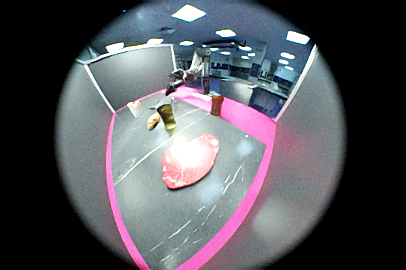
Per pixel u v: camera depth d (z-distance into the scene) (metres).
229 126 0.413
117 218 0.118
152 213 0.157
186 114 0.495
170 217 0.157
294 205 0.061
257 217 0.114
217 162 0.279
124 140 0.351
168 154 0.282
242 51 3.457
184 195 0.204
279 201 0.097
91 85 0.284
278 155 0.222
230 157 0.291
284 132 0.261
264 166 0.254
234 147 0.322
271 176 0.189
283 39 0.800
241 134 0.372
